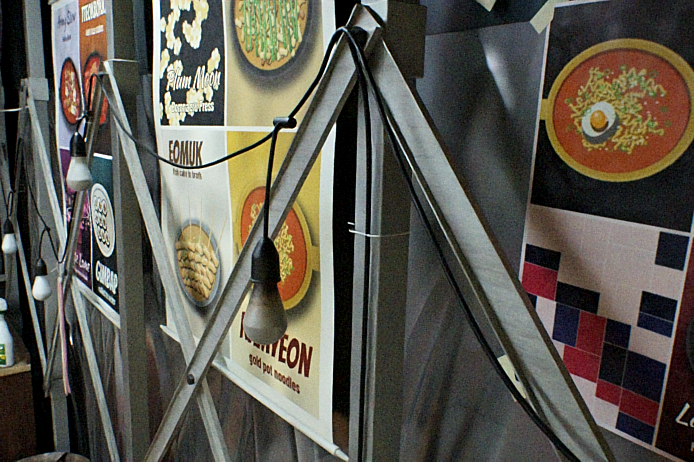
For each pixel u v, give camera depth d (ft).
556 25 1.897
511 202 7.616
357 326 2.418
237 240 3.623
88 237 6.345
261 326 2.510
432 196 1.989
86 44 5.682
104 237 5.818
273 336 2.535
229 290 3.195
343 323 10.762
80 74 5.909
